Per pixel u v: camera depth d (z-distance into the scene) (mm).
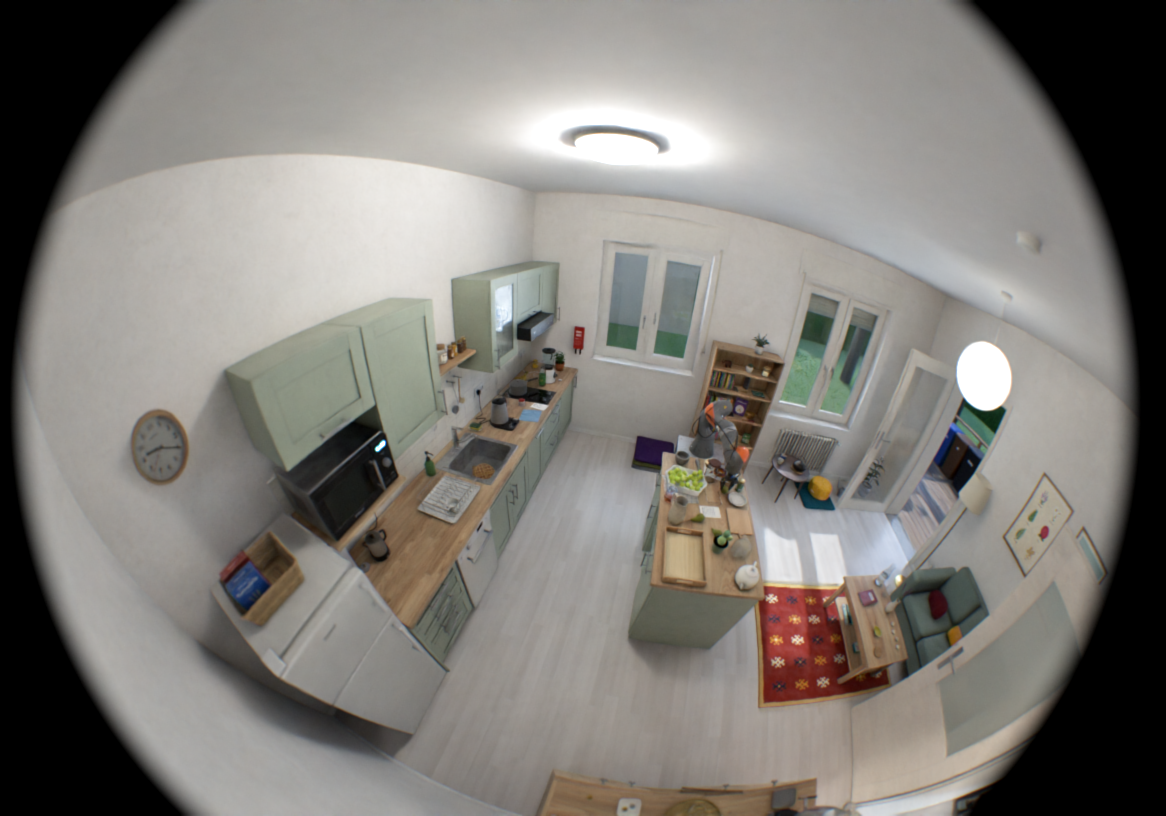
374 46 291
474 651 1845
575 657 1887
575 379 4069
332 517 1021
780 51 271
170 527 470
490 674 1707
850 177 739
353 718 1145
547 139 1161
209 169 397
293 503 1062
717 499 2161
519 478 2690
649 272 3334
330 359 999
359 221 1227
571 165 1698
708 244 2913
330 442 1199
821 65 254
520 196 2806
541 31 353
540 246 3390
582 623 2138
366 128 735
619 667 1823
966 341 1775
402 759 1008
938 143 232
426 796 652
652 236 3034
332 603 789
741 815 444
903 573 2119
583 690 1664
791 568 2500
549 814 549
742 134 762
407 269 1686
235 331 757
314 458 1093
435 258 1911
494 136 1092
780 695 1450
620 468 3800
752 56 323
